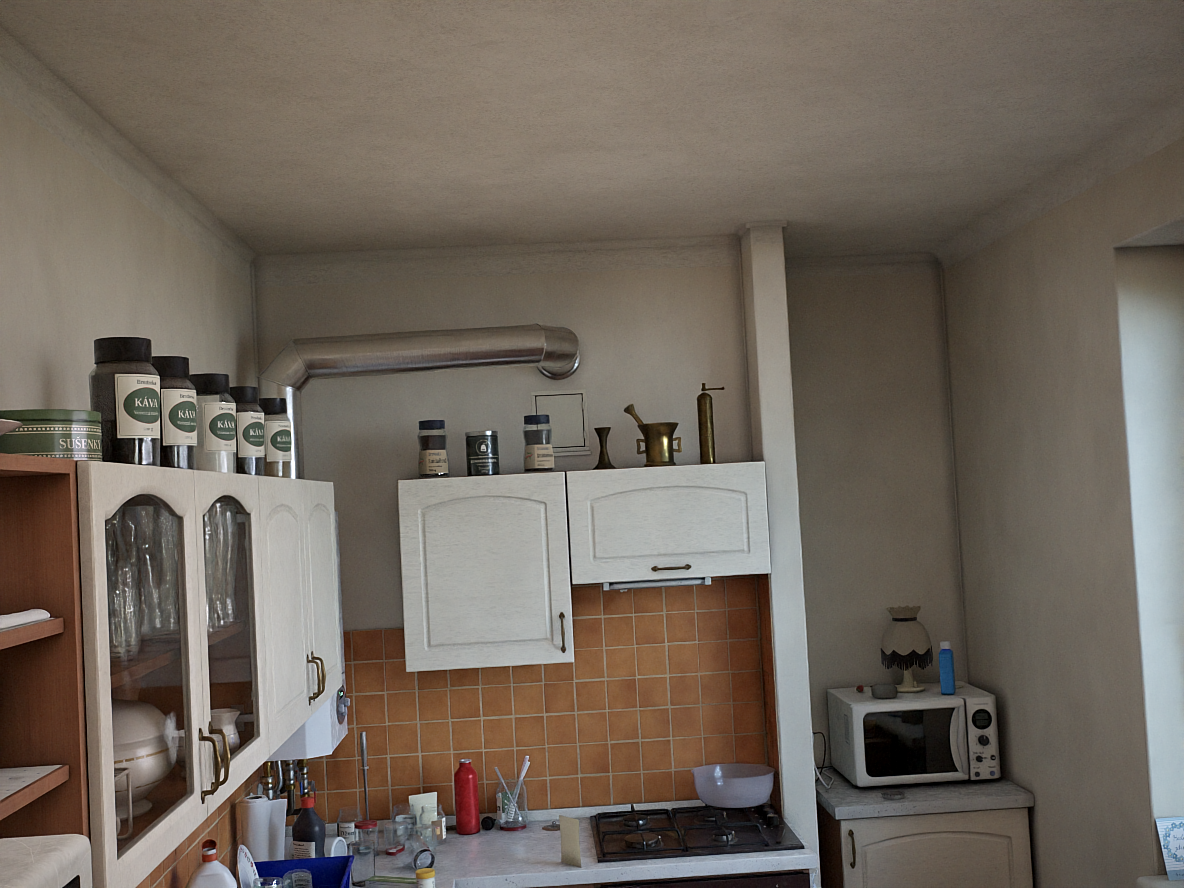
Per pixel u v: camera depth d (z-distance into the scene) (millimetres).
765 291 4048
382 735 4125
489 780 4135
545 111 2774
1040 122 3070
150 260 3033
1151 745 3337
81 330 2536
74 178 2540
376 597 4148
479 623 3855
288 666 2852
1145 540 3359
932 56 2548
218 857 3357
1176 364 3383
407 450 4172
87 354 2564
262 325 4167
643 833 3793
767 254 4053
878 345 4749
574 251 4226
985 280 4328
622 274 4230
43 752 1602
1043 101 2897
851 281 4754
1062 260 3706
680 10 2234
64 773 1585
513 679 4152
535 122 2851
